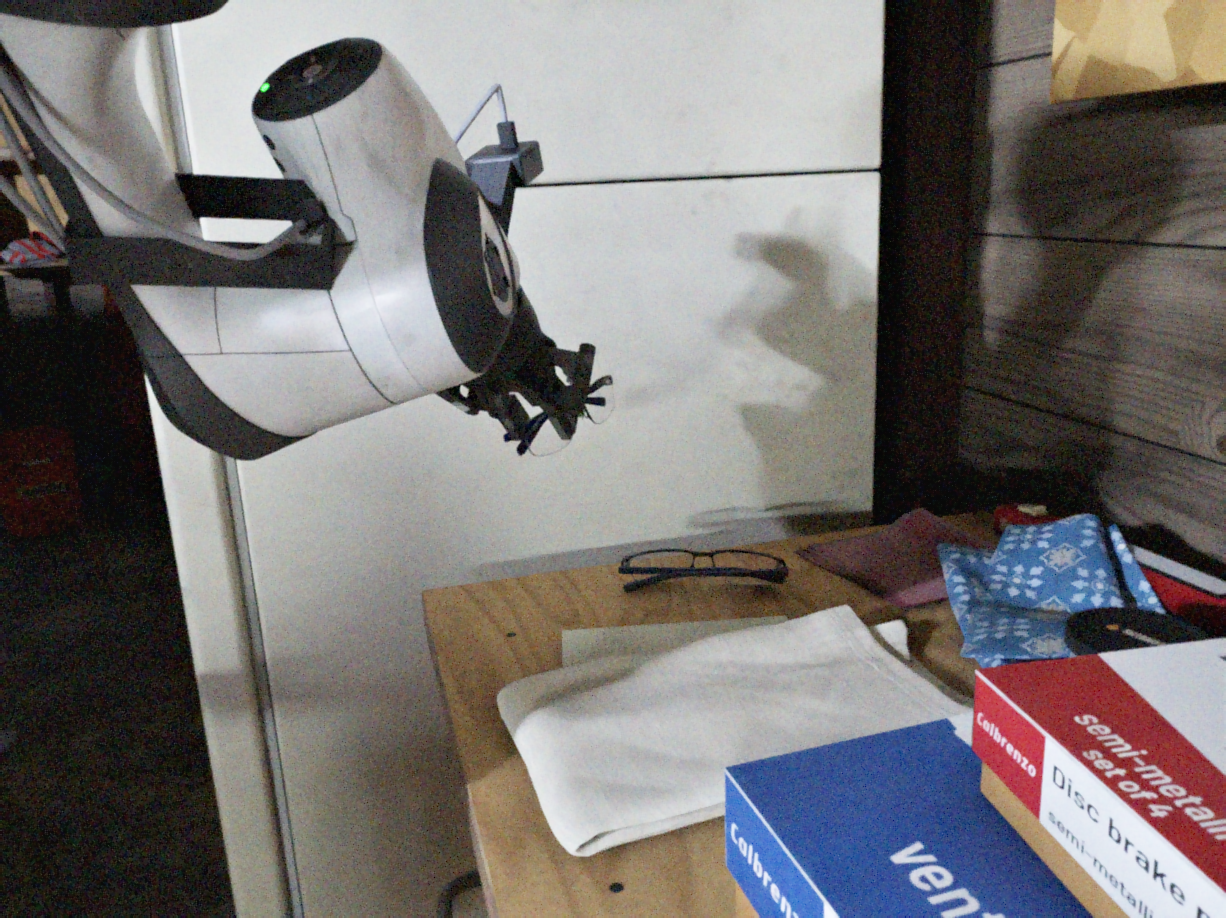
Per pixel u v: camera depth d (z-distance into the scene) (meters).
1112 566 0.787
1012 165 1.125
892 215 1.211
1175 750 0.354
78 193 0.422
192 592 0.915
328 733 0.983
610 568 0.918
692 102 0.928
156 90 0.812
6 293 4.285
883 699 0.638
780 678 0.665
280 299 0.464
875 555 0.902
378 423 0.923
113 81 0.406
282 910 1.017
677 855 0.524
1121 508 1.022
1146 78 0.803
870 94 0.971
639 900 0.492
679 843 0.533
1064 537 0.823
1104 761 0.349
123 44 0.392
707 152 0.943
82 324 4.391
